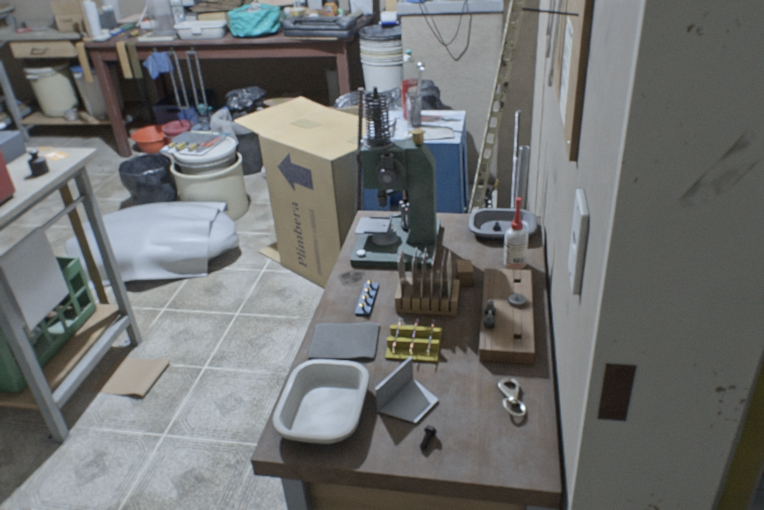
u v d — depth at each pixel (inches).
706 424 26.96
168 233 113.32
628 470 29.18
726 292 23.54
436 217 54.99
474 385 40.67
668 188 21.86
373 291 49.95
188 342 98.45
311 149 95.56
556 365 42.77
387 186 50.37
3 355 77.63
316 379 41.83
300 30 139.31
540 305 47.40
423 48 126.05
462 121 86.04
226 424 83.22
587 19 31.78
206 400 87.28
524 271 49.42
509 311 45.22
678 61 19.68
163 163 137.62
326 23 139.55
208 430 82.53
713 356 25.11
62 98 177.48
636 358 25.82
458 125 84.85
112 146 174.24
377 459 36.12
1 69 170.80
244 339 98.19
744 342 24.52
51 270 78.37
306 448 37.14
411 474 35.08
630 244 23.21
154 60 149.72
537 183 73.42
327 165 92.90
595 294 27.19
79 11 159.32
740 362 25.03
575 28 34.90
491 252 54.18
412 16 123.23
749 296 23.46
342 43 140.47
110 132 184.20
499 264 52.51
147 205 122.52
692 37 19.25
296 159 97.89
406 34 125.22
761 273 22.89
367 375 40.38
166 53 148.16
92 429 84.01
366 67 143.09
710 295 23.72
